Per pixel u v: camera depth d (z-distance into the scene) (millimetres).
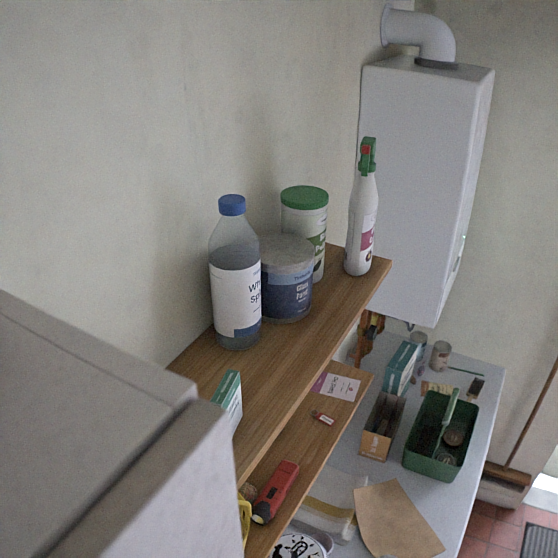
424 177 1193
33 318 266
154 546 190
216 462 225
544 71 1304
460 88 1034
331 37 930
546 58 1280
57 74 417
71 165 472
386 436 1509
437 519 1347
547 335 1743
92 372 231
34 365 233
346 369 1213
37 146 426
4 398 212
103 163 512
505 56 1343
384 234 1332
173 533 204
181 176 645
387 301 1438
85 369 233
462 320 1907
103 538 163
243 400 684
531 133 1425
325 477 1443
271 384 712
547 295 1668
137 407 213
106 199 533
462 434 1622
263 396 691
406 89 1099
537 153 1447
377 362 1950
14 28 356
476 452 1556
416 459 1452
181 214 671
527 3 1221
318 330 818
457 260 1492
